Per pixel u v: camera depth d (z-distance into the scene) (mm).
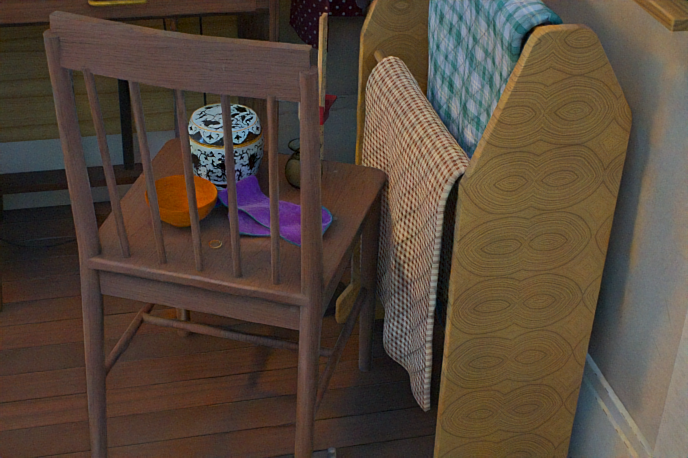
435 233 1828
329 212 1974
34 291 2562
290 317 1840
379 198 2151
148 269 1850
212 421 2226
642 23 1763
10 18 2144
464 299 1794
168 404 2263
